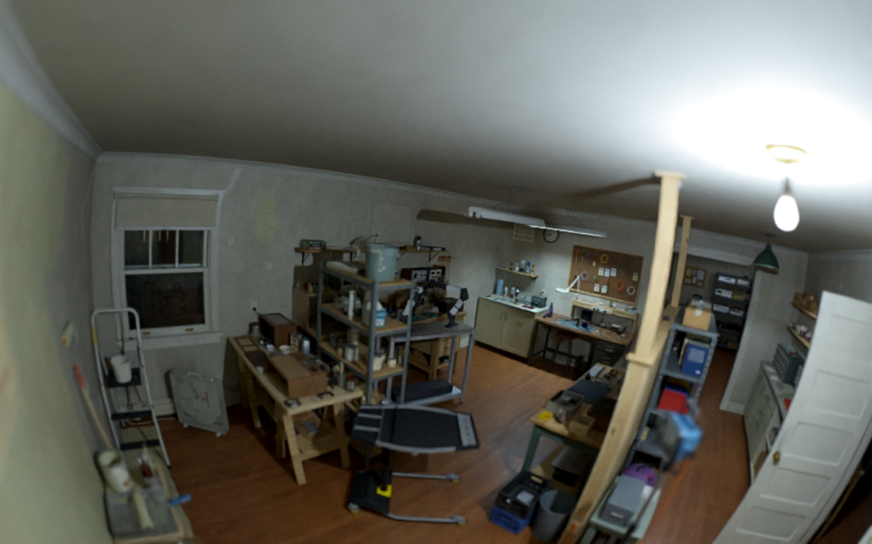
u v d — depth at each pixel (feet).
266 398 9.484
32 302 1.956
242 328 10.243
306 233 11.531
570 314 17.211
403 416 7.601
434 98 3.271
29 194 1.784
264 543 5.077
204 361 9.292
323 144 6.351
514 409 12.864
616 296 16.111
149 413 6.073
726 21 0.949
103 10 0.905
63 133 2.635
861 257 4.249
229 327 9.886
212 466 6.904
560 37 1.706
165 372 8.247
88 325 5.269
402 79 2.802
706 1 0.892
